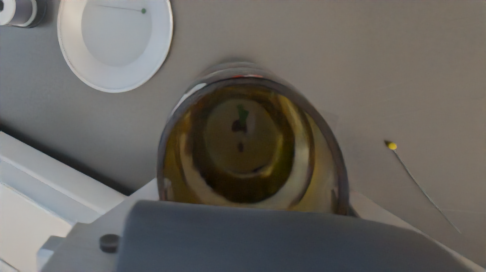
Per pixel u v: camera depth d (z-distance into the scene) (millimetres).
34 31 356
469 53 231
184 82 299
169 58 304
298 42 266
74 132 337
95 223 151
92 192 295
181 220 75
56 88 345
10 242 264
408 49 239
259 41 277
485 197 231
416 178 238
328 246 62
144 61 305
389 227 65
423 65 237
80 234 109
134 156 315
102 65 323
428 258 60
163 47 294
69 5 329
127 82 306
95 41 327
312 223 67
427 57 236
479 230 232
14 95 364
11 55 366
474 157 231
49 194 275
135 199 172
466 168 232
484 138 230
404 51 240
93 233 109
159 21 300
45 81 350
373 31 246
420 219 238
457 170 233
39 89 353
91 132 331
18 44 363
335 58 256
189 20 298
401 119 240
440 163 235
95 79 317
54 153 345
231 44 285
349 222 66
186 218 75
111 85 311
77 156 336
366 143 247
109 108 324
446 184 235
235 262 64
